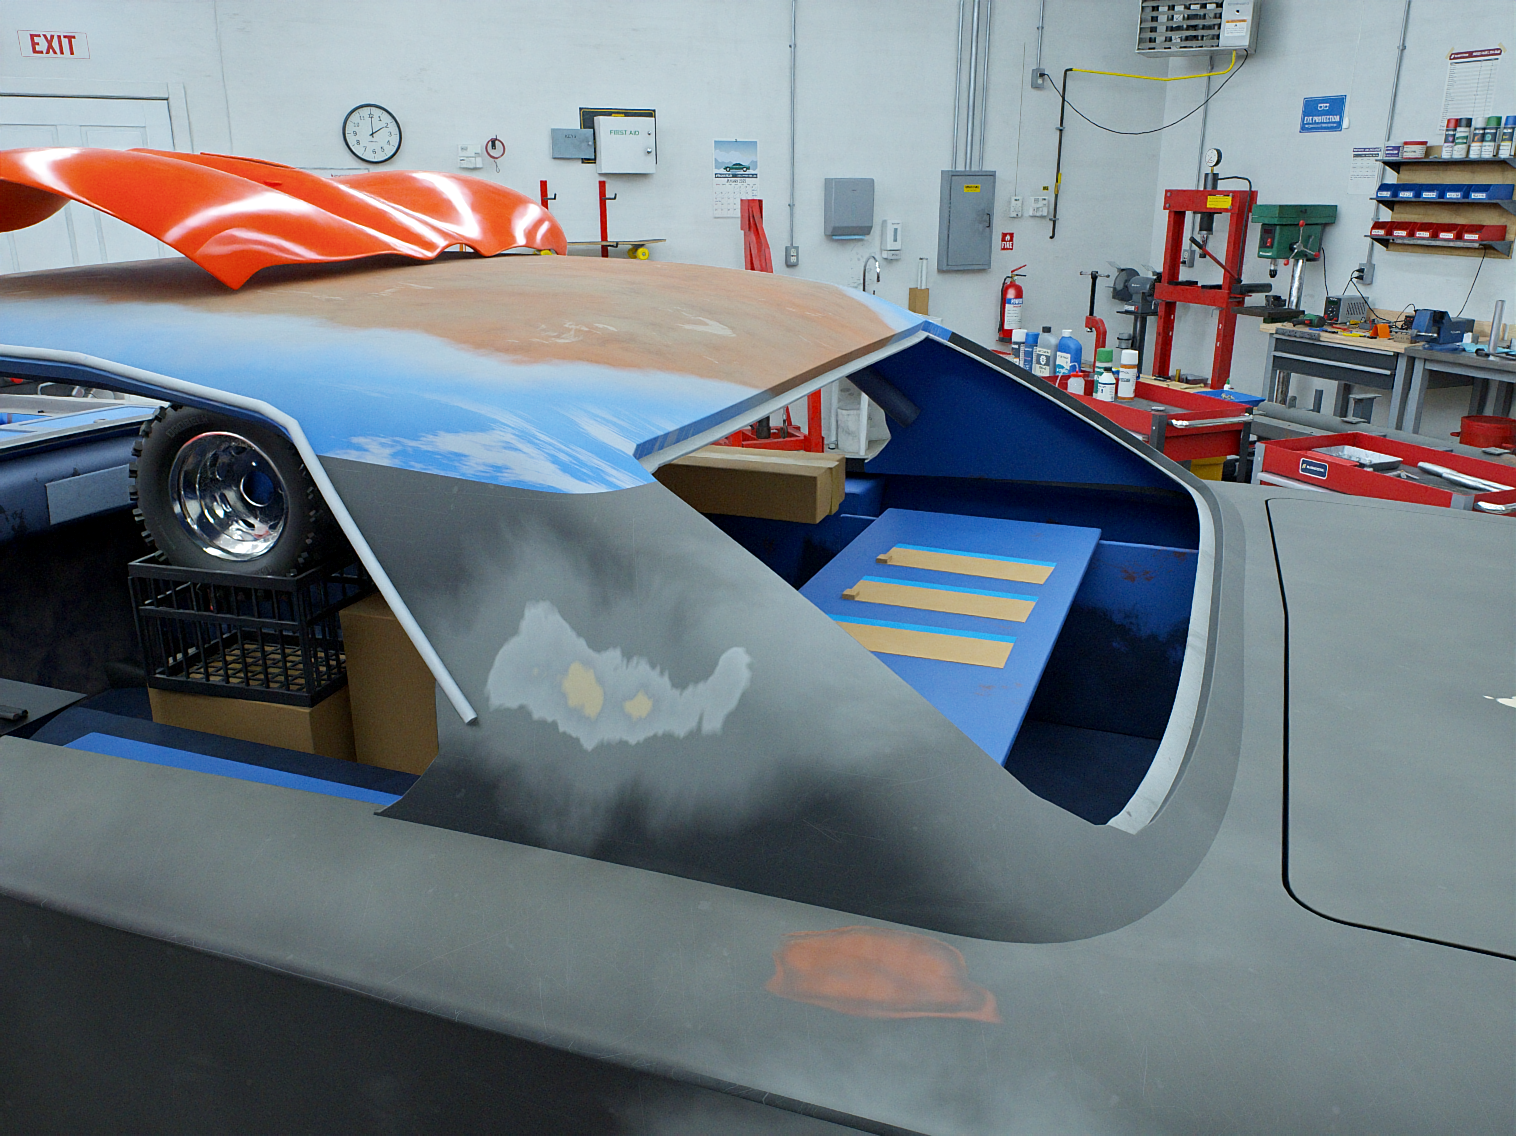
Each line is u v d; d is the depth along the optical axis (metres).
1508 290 6.217
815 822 0.976
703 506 2.366
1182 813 1.061
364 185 2.123
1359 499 2.219
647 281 1.779
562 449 1.125
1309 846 1.044
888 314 2.071
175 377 1.246
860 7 7.249
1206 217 7.551
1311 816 1.090
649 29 6.798
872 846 0.960
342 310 1.407
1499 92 6.135
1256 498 2.190
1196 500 2.088
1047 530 2.223
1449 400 6.600
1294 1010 0.855
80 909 1.097
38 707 1.377
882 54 7.389
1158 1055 0.832
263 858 1.085
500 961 0.963
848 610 1.807
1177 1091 0.813
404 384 1.183
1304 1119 0.790
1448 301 6.534
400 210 1.931
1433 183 6.516
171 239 1.416
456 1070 0.959
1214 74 7.395
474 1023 0.939
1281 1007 0.857
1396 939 0.924
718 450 2.475
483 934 0.982
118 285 1.570
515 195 2.316
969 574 1.970
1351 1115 0.788
